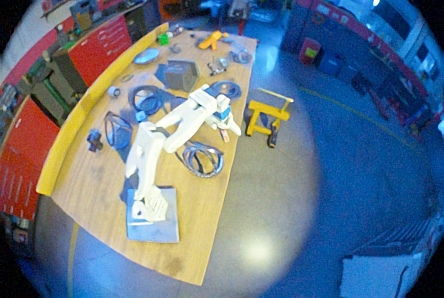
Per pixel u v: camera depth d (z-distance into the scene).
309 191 1.277
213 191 0.412
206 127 0.508
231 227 1.110
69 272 0.599
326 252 0.981
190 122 0.264
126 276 0.791
